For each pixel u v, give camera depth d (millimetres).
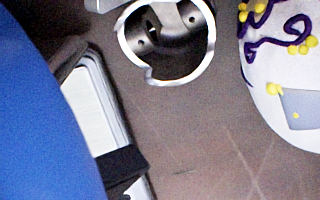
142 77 317
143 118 331
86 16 301
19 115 57
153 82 273
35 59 64
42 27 307
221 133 331
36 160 57
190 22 266
